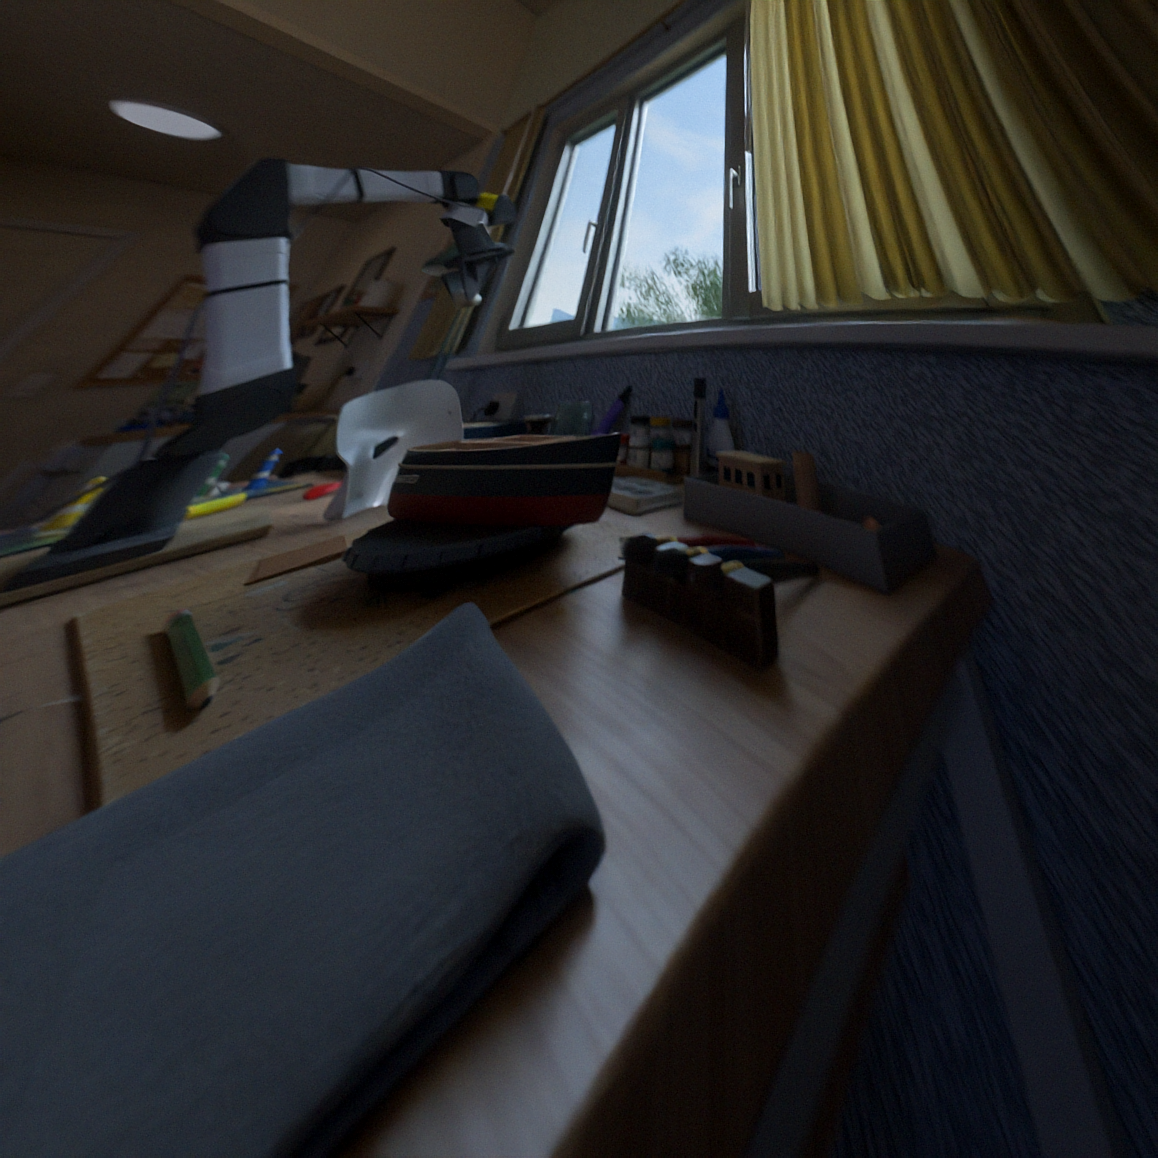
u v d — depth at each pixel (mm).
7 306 3119
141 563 502
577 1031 133
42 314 3161
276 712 237
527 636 270
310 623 312
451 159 3014
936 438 554
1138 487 464
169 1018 137
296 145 2961
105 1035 138
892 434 582
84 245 3311
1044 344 487
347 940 141
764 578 267
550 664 246
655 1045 135
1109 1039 420
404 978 134
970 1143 448
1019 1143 435
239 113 2681
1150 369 486
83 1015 142
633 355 971
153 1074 130
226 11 2004
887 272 599
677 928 149
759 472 476
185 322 3449
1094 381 499
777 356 728
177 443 562
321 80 2352
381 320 2343
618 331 1156
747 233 962
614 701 220
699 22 1471
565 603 302
